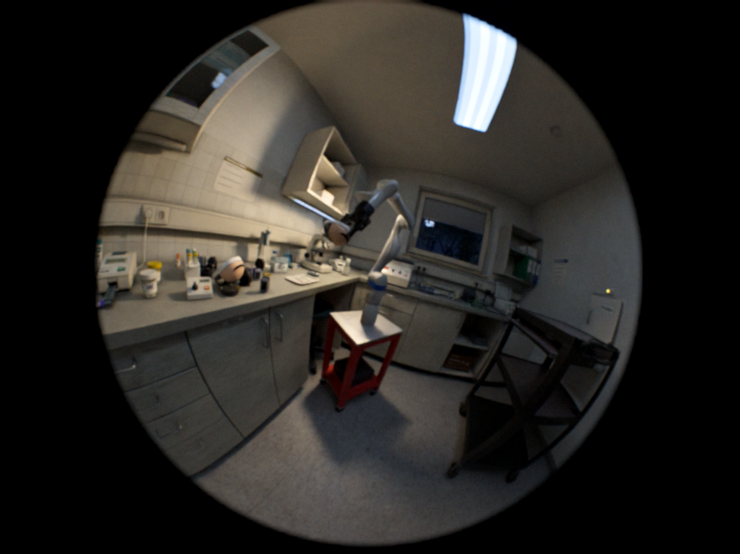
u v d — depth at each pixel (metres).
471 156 1.022
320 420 0.600
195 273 0.293
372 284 0.778
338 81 0.507
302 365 0.743
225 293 0.312
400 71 0.373
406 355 1.273
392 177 1.793
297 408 0.633
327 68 0.364
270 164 0.685
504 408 0.525
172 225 0.242
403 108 0.739
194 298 0.214
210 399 0.174
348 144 1.375
